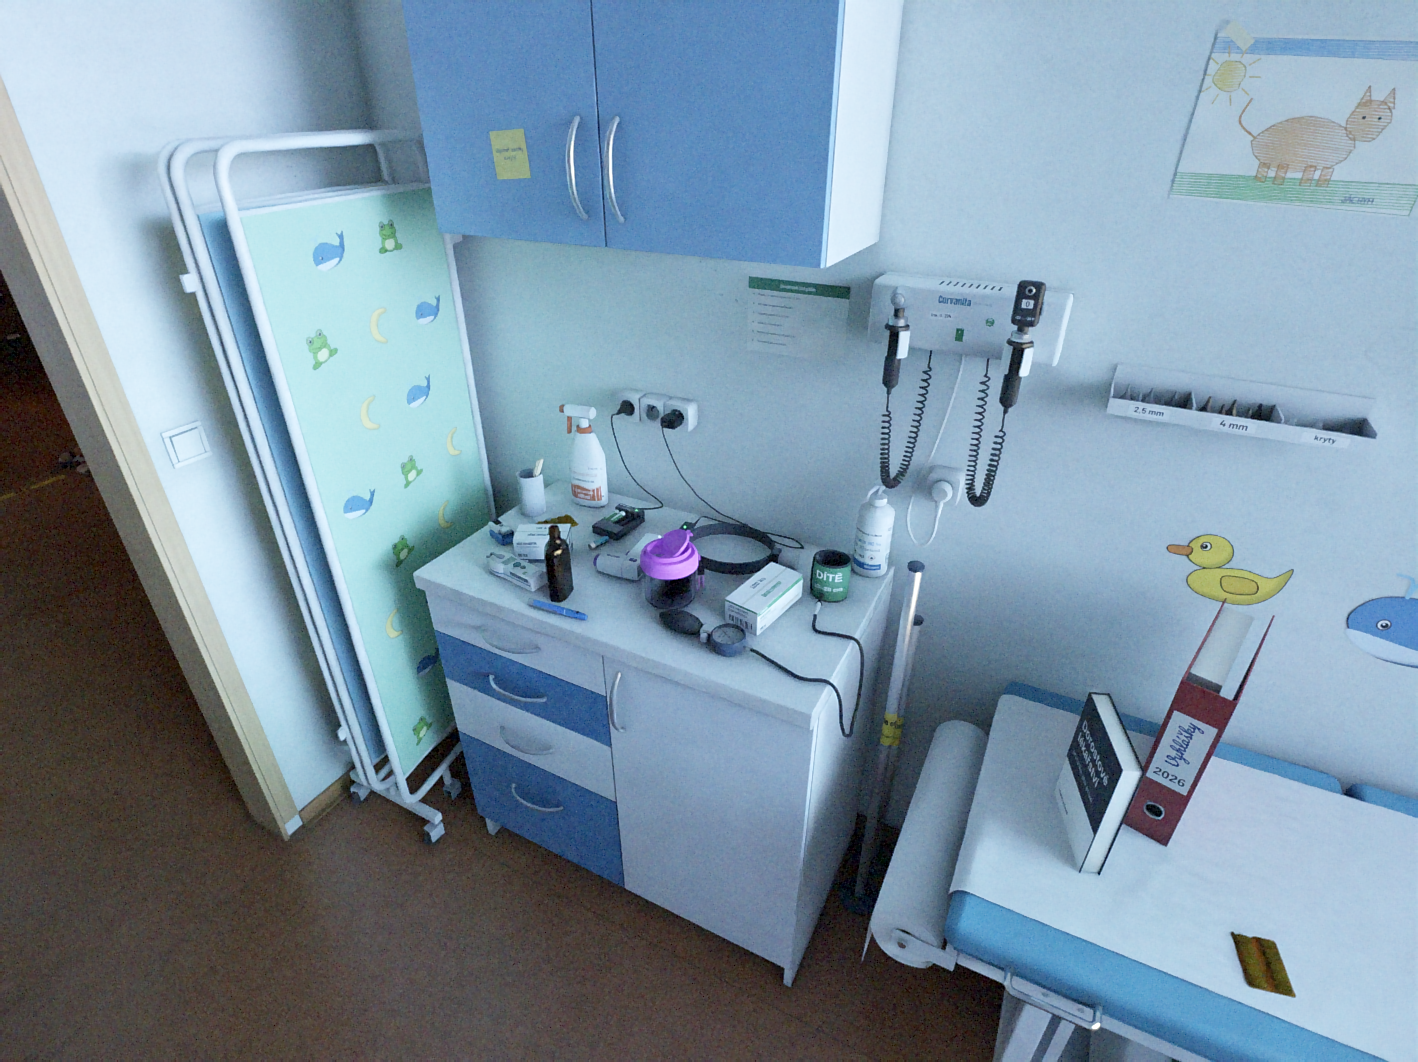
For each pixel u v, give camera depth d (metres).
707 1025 1.587
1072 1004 1.070
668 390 1.678
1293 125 0.996
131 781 2.150
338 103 1.646
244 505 1.673
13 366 5.424
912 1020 1.595
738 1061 1.526
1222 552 1.286
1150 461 1.276
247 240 1.225
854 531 1.618
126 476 1.429
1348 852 1.181
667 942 1.748
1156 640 1.412
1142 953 1.044
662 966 1.698
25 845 1.956
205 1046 1.539
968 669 1.641
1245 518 1.245
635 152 1.141
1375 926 1.071
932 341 1.269
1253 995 0.991
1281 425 1.096
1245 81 0.999
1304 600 1.258
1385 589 1.193
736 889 1.544
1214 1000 0.988
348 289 1.445
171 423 1.492
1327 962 1.028
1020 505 1.419
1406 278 1.012
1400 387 1.069
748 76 1.015
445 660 1.671
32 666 2.589
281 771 1.929
